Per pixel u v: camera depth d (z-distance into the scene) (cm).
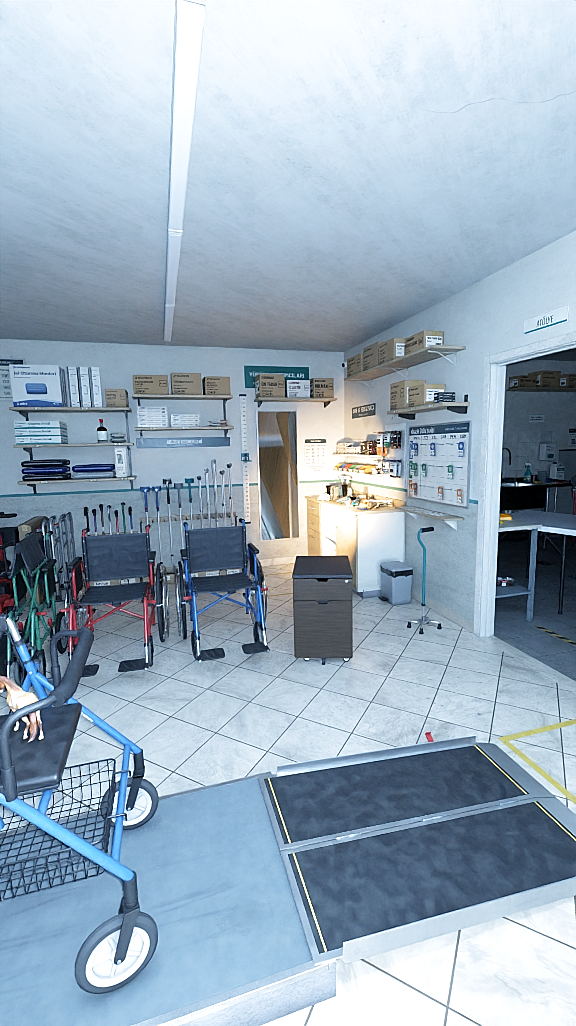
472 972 125.5
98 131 159.7
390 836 158.9
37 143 165.2
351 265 284.2
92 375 449.3
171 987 114.1
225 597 333.9
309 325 423.6
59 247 249.7
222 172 185.1
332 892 137.2
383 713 247.2
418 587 419.5
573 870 149.3
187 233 236.9
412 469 406.6
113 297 333.4
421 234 244.2
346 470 518.9
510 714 243.6
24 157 172.8
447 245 258.6
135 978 116.2
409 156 177.6
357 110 152.5
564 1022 114.3
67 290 316.7
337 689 272.6
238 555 359.3
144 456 500.6
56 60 130.3
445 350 337.9
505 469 640.5
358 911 131.9
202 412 511.9
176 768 208.5
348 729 234.0
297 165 181.7
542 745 218.3
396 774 190.6
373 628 361.9
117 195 200.1
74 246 248.9
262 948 122.4
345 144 169.6
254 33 123.2
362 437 514.4
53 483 478.3
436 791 182.0
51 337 445.9
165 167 181.0
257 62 132.6
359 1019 115.8
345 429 559.6
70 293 322.9
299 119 156.1
